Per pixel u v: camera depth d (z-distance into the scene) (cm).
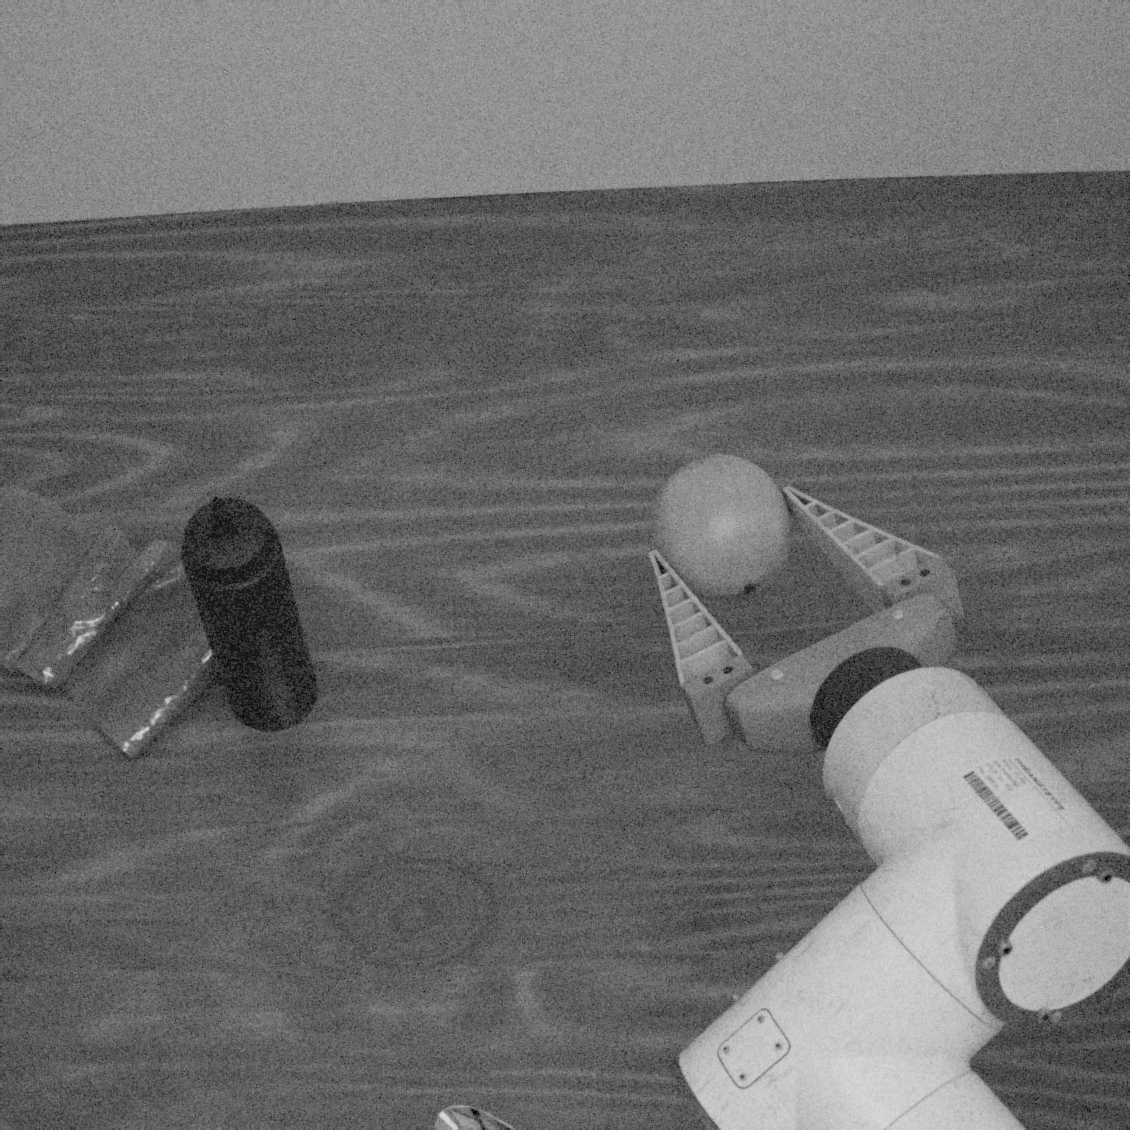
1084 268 149.5
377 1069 120.6
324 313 149.3
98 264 152.4
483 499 140.8
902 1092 80.3
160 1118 119.3
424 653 134.9
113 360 147.8
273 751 131.5
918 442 142.1
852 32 142.2
